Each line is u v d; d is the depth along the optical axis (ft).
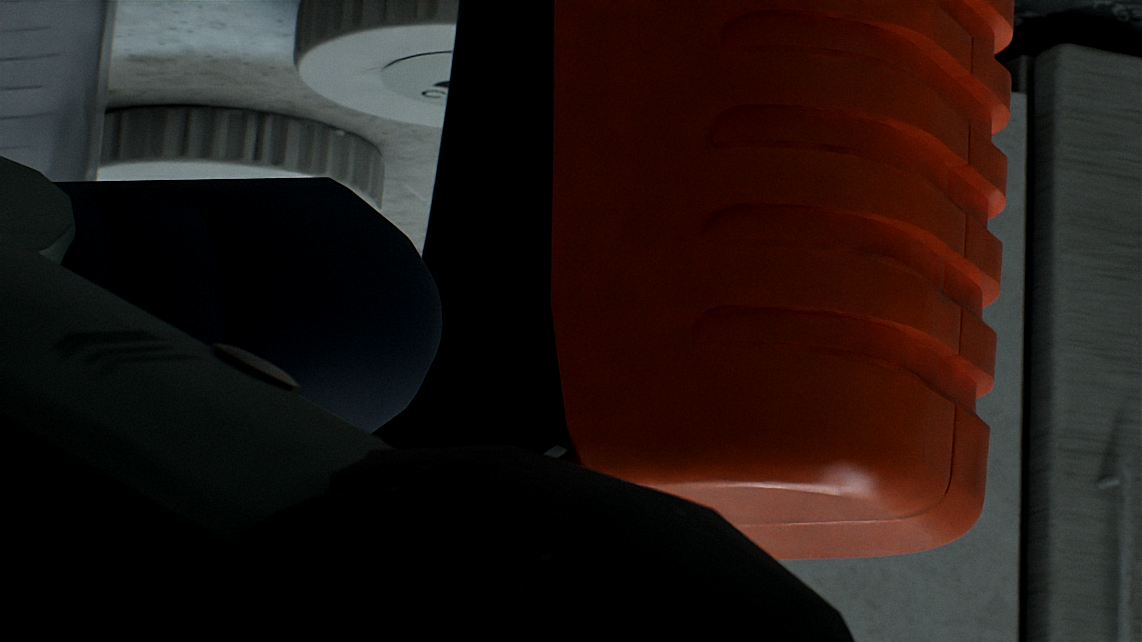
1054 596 9.137
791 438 0.723
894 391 0.739
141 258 0.366
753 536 0.793
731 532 0.227
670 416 0.727
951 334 0.769
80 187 0.378
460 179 0.770
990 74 0.811
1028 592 9.238
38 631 0.210
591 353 0.740
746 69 0.751
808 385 0.728
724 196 0.741
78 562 0.212
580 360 0.740
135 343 0.227
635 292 0.741
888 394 0.738
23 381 0.219
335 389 0.376
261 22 1.893
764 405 0.725
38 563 0.212
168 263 0.367
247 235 0.373
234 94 2.030
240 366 0.234
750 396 0.725
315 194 0.386
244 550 0.210
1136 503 9.339
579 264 0.749
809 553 0.814
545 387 0.743
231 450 0.216
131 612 0.210
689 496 0.744
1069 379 9.357
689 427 0.725
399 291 0.380
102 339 0.224
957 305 0.774
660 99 0.756
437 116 1.932
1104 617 9.176
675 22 0.761
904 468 0.740
